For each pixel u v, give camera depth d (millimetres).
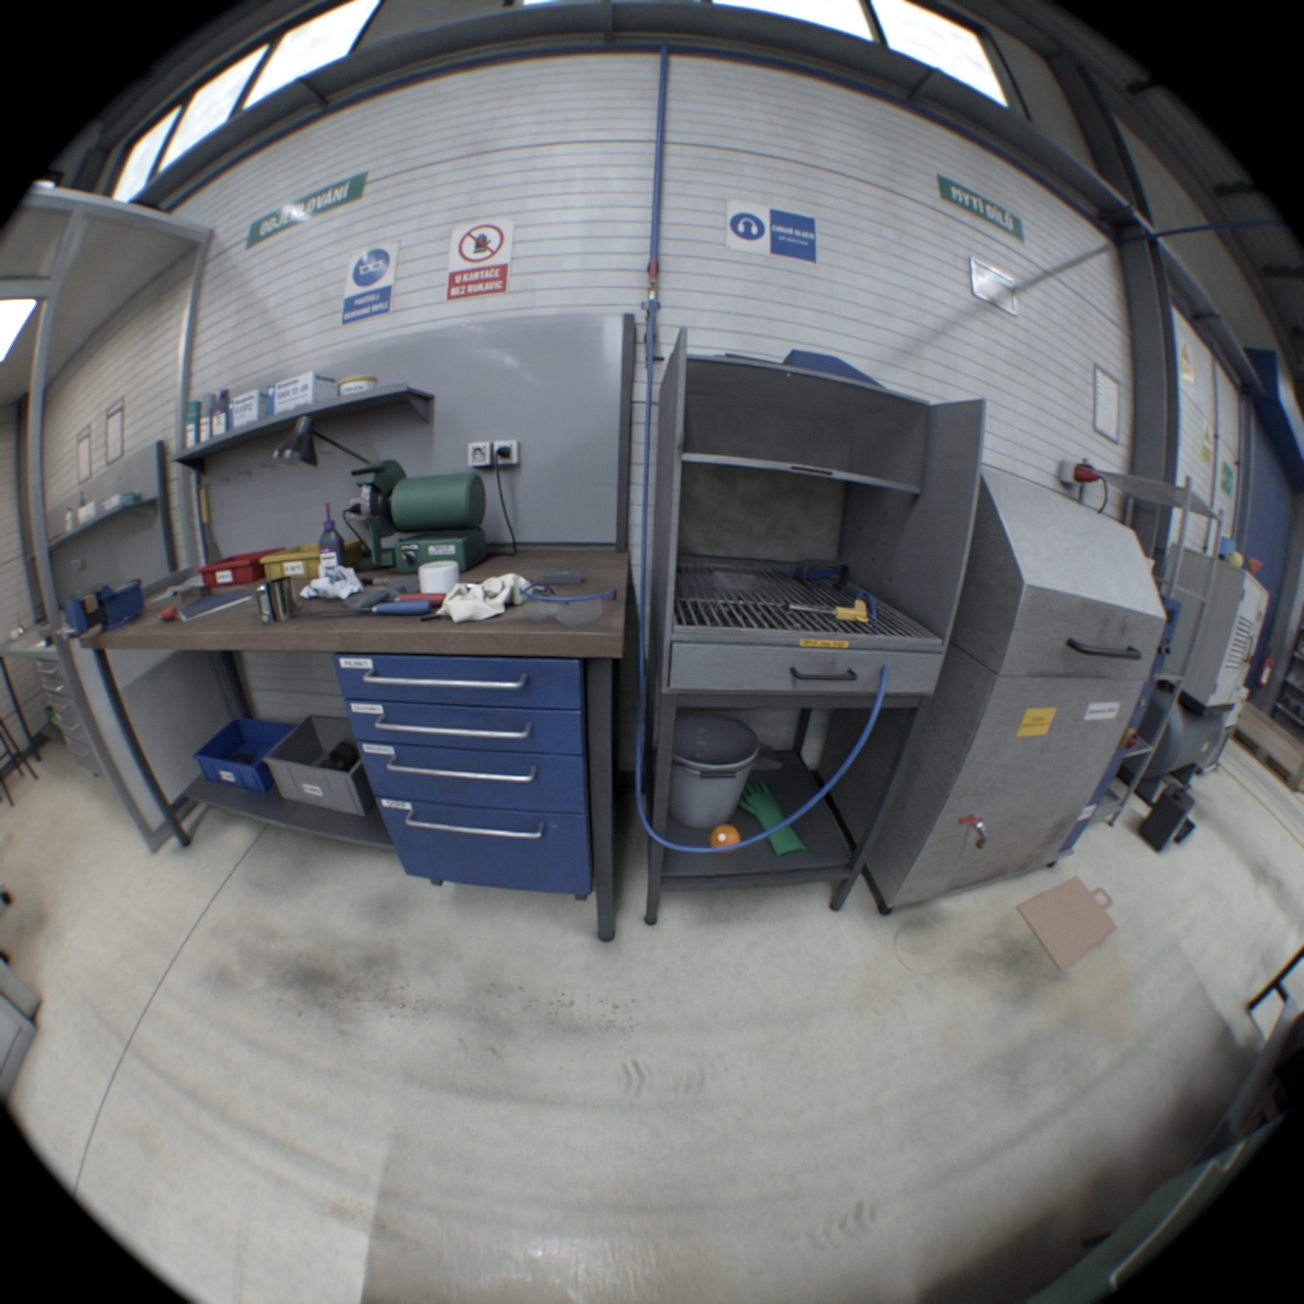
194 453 896
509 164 751
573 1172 490
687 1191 457
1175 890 796
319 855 1185
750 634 780
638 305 1019
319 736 1383
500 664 679
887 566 1013
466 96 552
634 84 589
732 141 726
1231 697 983
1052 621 684
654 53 493
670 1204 429
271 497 1151
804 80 530
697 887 1065
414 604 706
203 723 1313
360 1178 351
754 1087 684
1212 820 1017
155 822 958
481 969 945
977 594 798
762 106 630
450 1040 743
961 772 840
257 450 1070
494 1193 414
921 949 978
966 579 834
